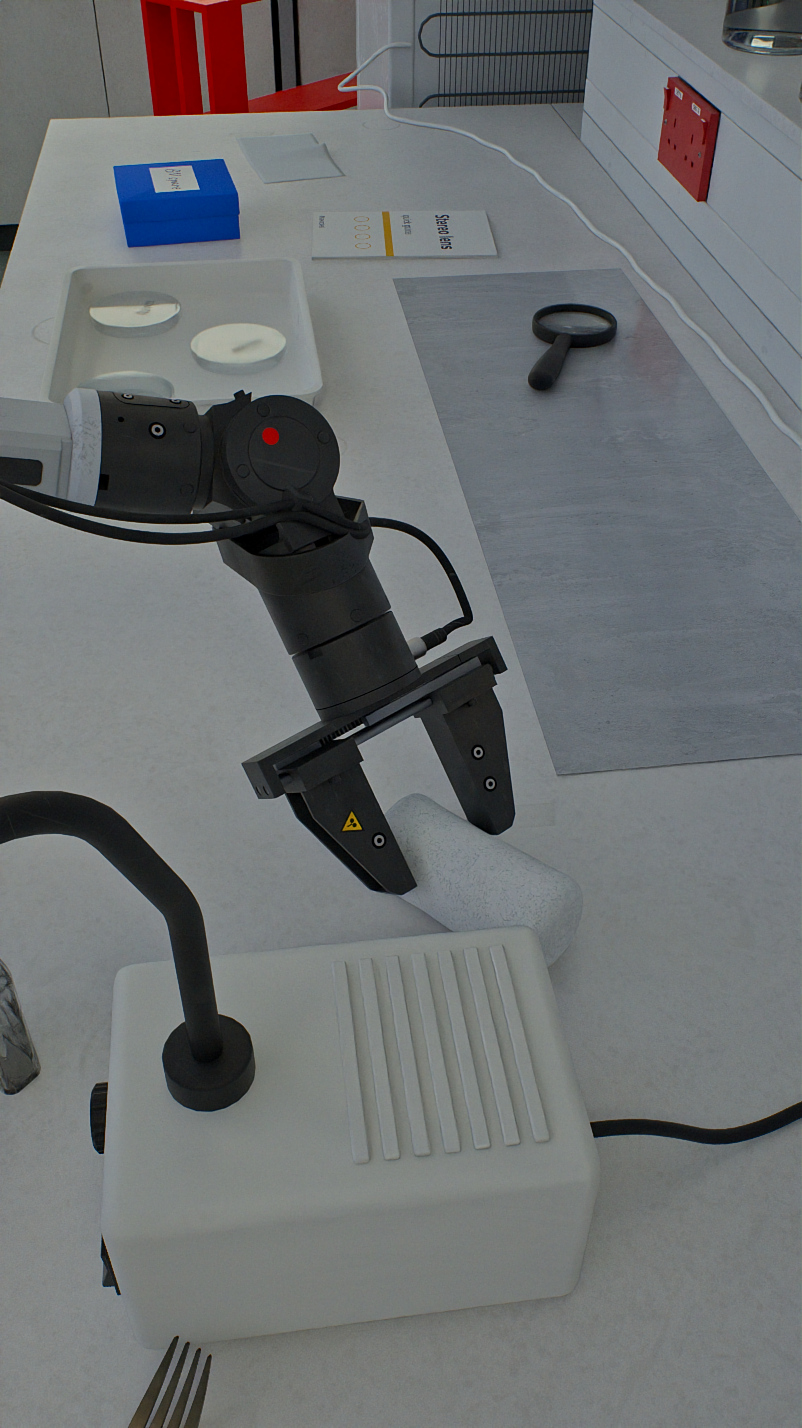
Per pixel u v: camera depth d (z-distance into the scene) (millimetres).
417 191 1569
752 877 686
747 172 1189
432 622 866
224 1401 478
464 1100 460
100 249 1410
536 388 1129
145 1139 447
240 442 580
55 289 1320
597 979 632
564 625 862
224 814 721
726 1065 594
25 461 553
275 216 1496
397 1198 434
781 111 1042
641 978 633
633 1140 563
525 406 1115
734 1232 530
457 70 1907
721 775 748
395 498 994
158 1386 465
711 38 1243
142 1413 464
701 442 1065
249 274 1283
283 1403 478
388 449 1055
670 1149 560
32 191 1562
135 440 563
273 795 595
